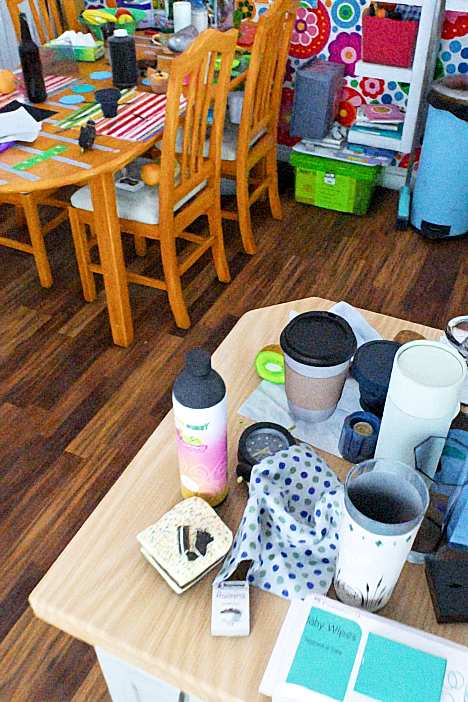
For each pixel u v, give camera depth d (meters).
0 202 2.783
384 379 0.774
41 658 1.475
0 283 2.659
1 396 2.147
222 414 0.636
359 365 0.790
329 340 0.759
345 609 0.582
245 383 0.883
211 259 2.786
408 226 2.997
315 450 0.790
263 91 2.517
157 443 0.801
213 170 2.342
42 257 2.531
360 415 0.776
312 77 2.837
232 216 2.737
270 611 0.631
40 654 1.483
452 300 2.547
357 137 2.945
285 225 3.007
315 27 2.997
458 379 0.598
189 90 1.939
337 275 2.686
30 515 1.783
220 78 2.112
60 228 3.003
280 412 0.839
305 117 2.963
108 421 2.057
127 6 2.835
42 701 1.401
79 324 2.443
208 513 0.672
